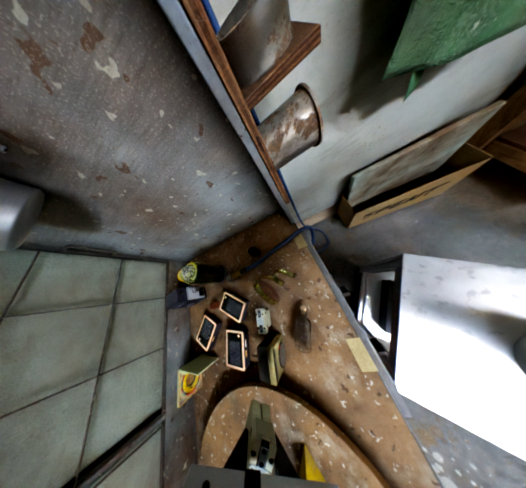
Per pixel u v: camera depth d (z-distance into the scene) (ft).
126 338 1.282
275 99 1.183
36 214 0.750
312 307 1.141
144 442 1.058
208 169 0.910
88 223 1.048
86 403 0.964
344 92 1.271
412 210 2.820
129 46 0.450
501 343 0.929
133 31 0.429
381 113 1.544
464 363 0.979
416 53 0.866
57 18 0.384
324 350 1.021
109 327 1.224
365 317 2.394
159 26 0.433
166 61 0.494
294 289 1.257
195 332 1.732
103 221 1.068
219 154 0.841
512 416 0.845
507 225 2.176
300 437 0.849
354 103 1.377
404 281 1.250
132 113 0.588
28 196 0.615
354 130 1.645
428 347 1.079
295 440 0.857
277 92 1.145
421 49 0.855
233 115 0.491
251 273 1.549
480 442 1.808
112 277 1.403
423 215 2.713
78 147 0.640
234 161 0.907
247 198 1.269
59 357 0.960
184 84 0.553
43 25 0.387
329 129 1.552
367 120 1.575
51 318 1.005
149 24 0.426
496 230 2.217
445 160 2.264
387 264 1.602
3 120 0.516
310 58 1.021
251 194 1.235
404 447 0.732
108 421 1.004
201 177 0.949
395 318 1.269
